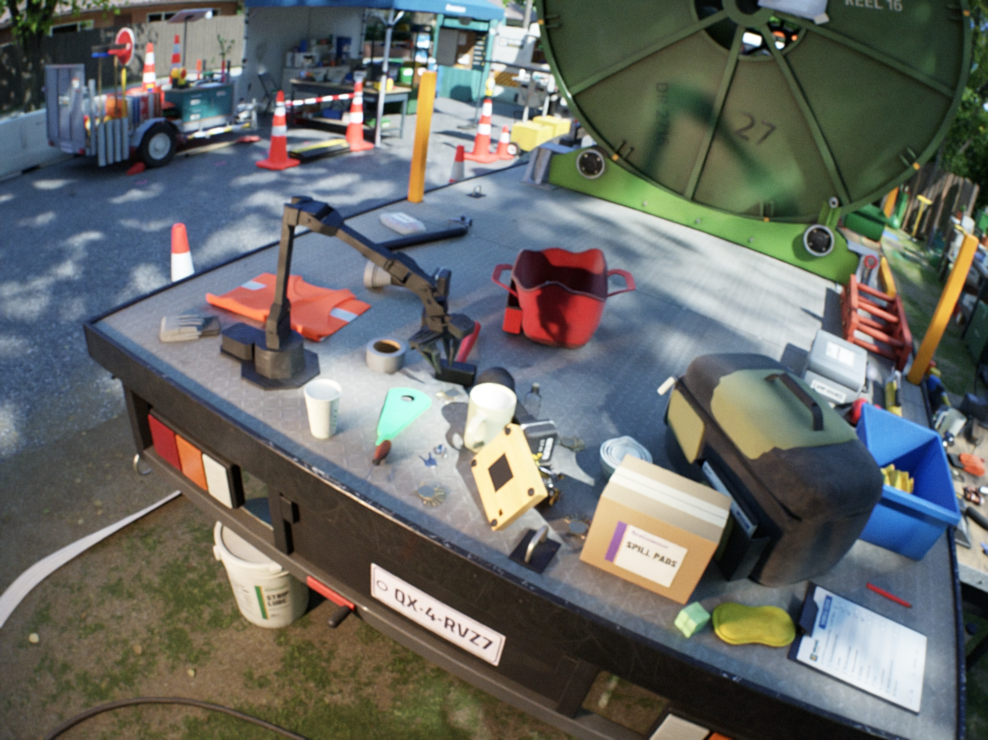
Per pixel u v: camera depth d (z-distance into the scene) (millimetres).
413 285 1373
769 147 2827
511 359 1732
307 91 8301
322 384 1336
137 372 1476
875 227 3425
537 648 1268
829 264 2831
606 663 1045
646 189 3167
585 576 1112
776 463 1057
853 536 1073
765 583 1113
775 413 1142
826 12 2349
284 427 1349
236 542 1810
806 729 882
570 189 3419
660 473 1123
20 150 5990
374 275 1939
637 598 1079
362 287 1990
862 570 1179
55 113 5694
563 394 1619
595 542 1109
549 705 1321
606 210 3159
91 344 1586
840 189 2682
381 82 7735
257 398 1422
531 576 1098
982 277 5226
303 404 1430
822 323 2349
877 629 1028
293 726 1642
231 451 1366
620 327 2000
